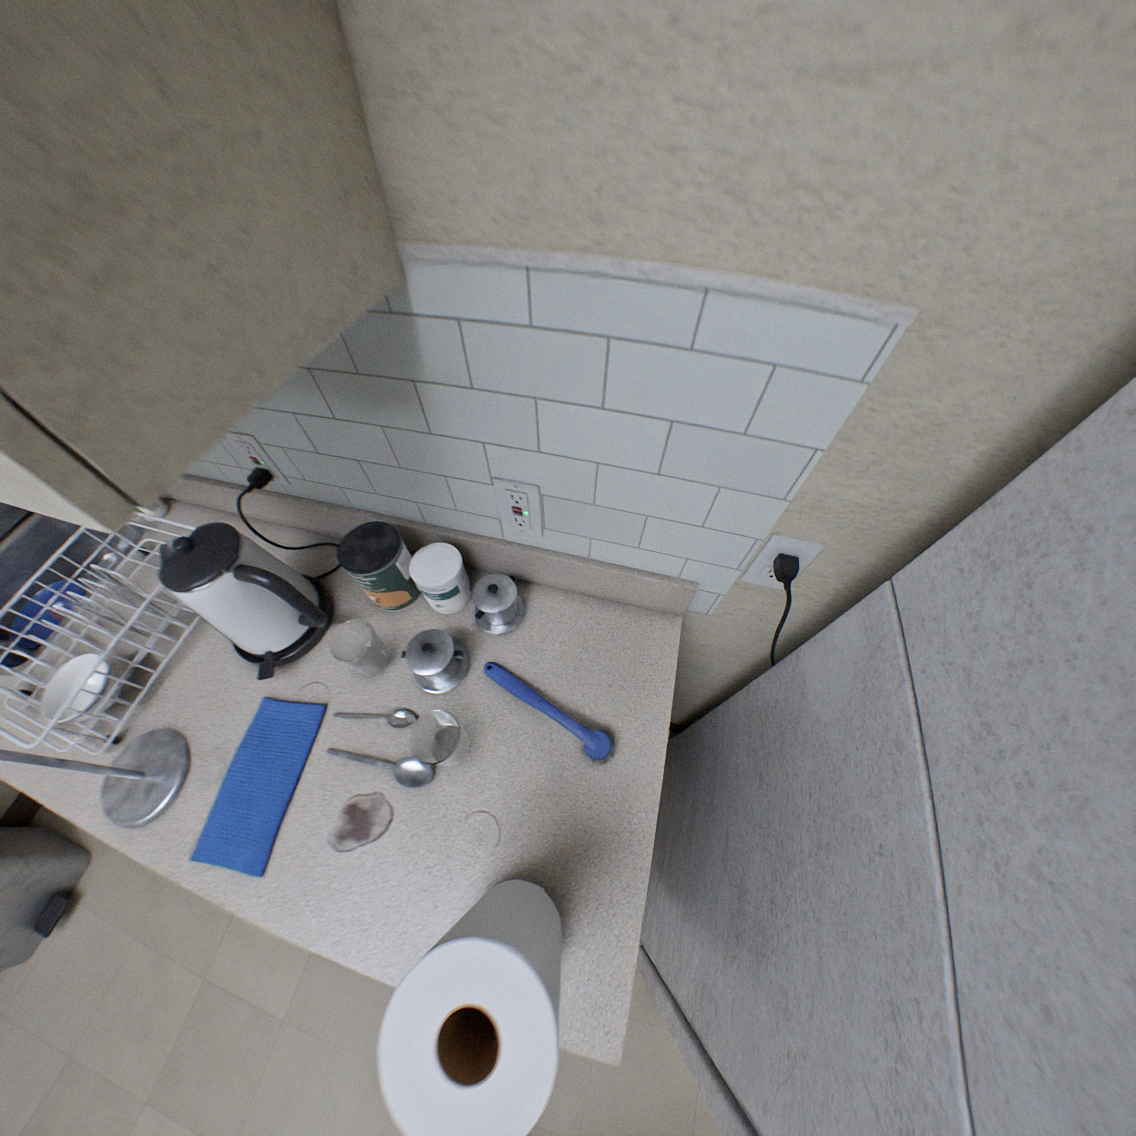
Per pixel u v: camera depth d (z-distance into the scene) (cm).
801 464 40.2
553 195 26.5
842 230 24.0
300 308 24.6
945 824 28.2
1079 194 18.7
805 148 21.1
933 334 27.3
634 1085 93.8
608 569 63.8
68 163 12.1
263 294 21.8
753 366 33.3
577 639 67.8
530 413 43.7
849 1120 27.5
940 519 40.9
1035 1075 17.8
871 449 36.7
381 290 31.4
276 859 49.3
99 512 16.6
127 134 13.4
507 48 20.2
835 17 16.4
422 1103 20.6
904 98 18.1
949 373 29.1
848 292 26.9
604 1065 96.2
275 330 23.3
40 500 16.3
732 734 78.9
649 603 69.3
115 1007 95.9
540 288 32.3
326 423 53.0
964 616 31.2
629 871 50.0
